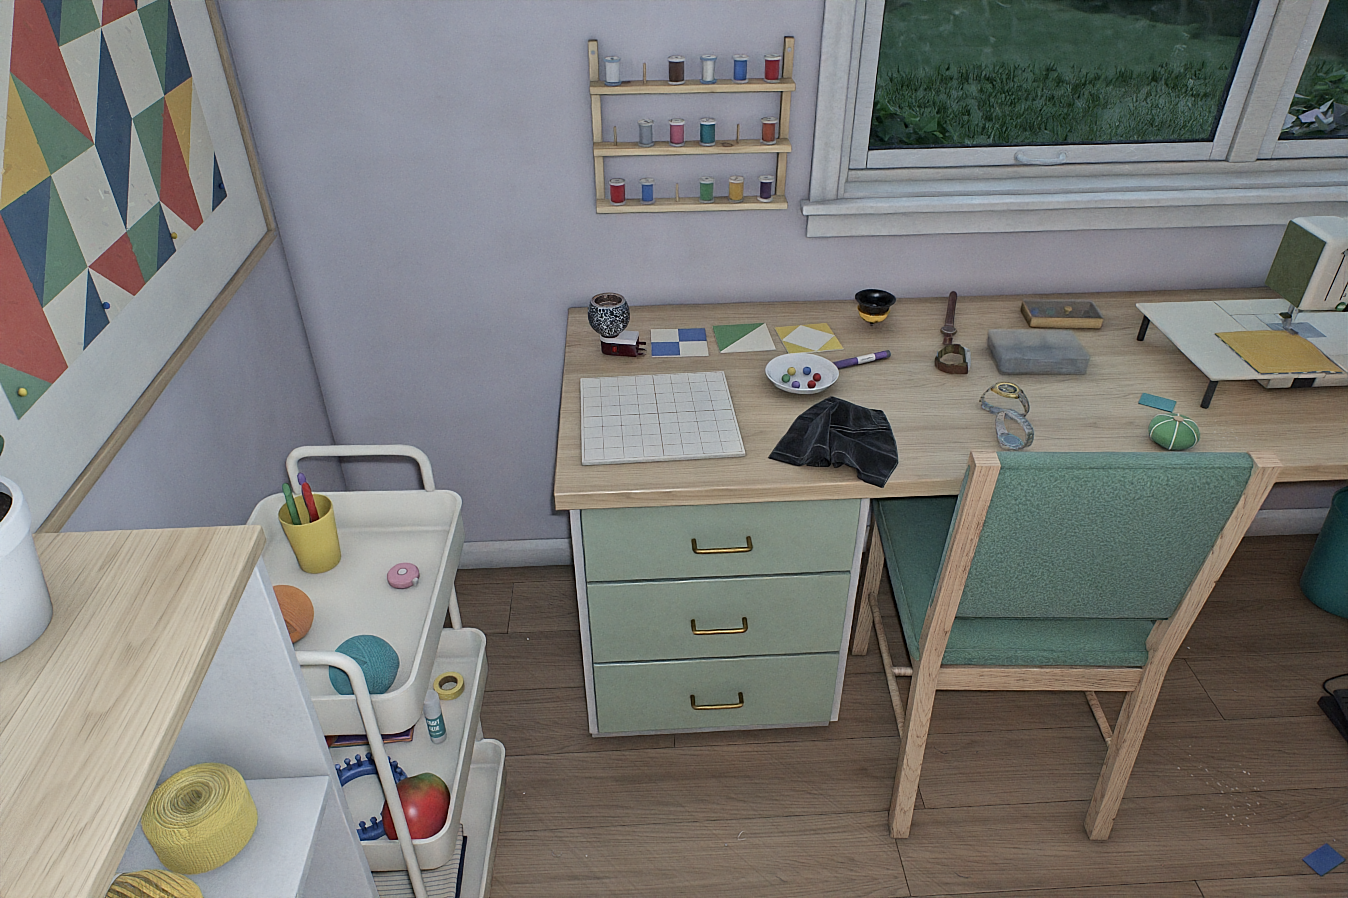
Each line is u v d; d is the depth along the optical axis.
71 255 1.188
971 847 1.843
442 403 2.210
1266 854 1.832
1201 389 1.795
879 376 1.837
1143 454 1.335
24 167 1.103
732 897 1.760
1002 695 2.149
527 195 1.934
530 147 1.878
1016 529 1.403
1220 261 2.119
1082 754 2.019
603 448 1.625
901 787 1.784
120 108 1.318
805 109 1.867
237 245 1.696
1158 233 2.069
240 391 1.723
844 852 1.834
